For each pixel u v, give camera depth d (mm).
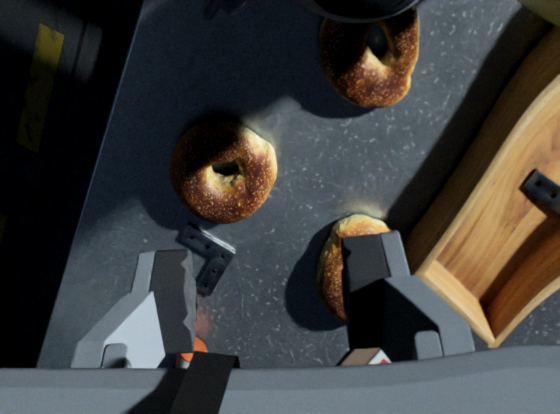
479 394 87
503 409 83
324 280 598
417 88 508
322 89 536
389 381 97
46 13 1433
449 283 550
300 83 540
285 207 601
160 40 559
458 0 458
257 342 688
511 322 520
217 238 640
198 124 575
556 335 565
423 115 516
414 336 111
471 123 502
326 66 505
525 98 435
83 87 1494
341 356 663
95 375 120
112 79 1461
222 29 538
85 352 137
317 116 549
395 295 125
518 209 508
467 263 553
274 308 660
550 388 83
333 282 593
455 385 90
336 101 537
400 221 570
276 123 564
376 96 501
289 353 682
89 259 704
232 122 568
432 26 478
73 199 1659
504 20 449
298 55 529
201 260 659
